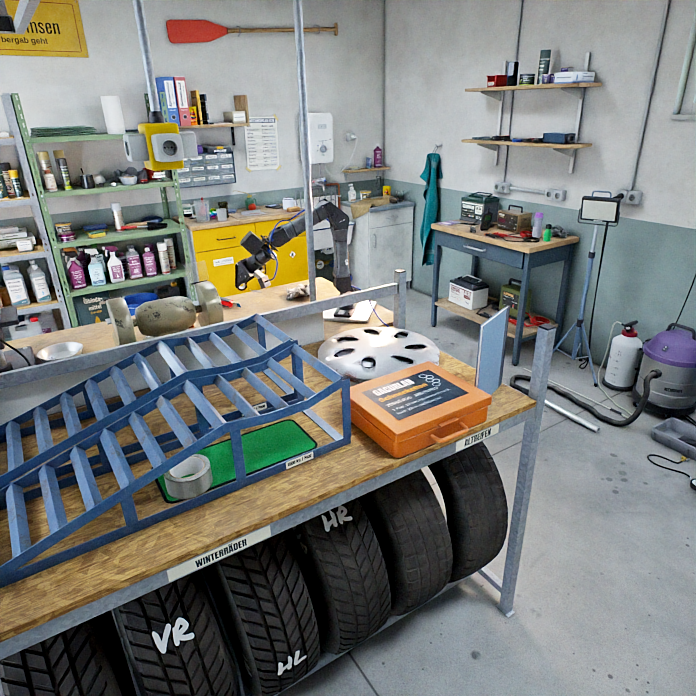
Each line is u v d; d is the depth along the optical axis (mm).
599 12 3081
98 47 3603
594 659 1742
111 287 3771
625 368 3270
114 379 1421
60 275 3564
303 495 1175
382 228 4799
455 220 4107
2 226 3566
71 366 1440
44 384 1474
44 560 993
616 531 2254
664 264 3115
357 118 4834
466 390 1431
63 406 1374
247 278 2046
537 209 3776
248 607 1311
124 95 3782
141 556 1025
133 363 1501
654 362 2938
